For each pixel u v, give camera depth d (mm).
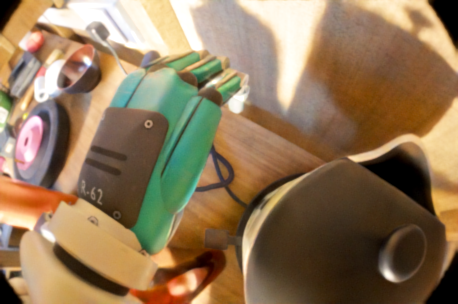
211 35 268
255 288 85
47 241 60
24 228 1295
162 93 75
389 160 112
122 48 511
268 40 218
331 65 193
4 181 193
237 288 275
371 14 112
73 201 336
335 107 251
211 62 98
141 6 207
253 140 336
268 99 344
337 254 79
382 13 104
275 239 89
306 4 145
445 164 166
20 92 522
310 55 200
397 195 83
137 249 64
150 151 70
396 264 56
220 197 320
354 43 149
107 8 246
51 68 412
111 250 54
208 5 212
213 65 97
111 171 66
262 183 315
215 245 262
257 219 137
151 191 69
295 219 90
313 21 158
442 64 93
